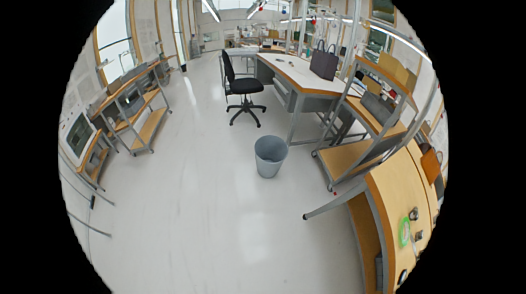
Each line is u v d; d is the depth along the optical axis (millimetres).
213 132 1482
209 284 486
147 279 318
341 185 1011
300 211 889
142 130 1325
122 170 1025
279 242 737
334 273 479
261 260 650
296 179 1084
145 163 1142
